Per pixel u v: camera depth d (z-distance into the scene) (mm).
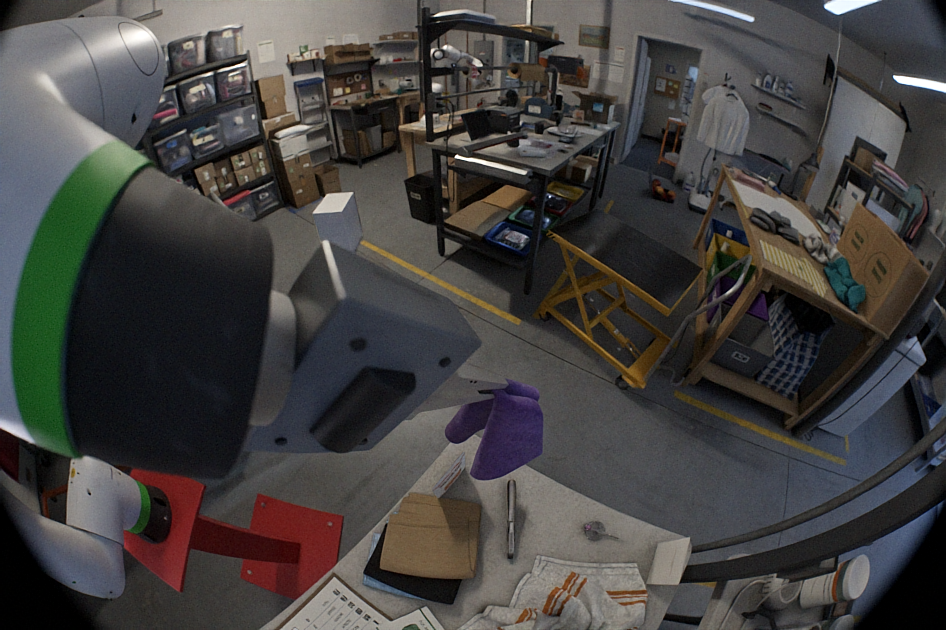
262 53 2597
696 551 337
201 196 72
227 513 789
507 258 1990
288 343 91
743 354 1171
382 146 4362
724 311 1401
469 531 426
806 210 1423
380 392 110
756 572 168
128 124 80
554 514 459
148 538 209
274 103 2629
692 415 1249
